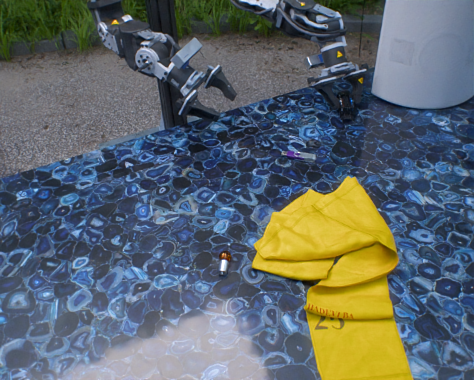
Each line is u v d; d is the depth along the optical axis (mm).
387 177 1069
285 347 772
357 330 790
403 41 1174
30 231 966
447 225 961
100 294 852
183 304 834
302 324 802
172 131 1208
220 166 1105
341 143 1162
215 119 1073
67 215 997
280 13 1229
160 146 1164
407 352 763
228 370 745
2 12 3365
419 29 1134
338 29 1219
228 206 1009
